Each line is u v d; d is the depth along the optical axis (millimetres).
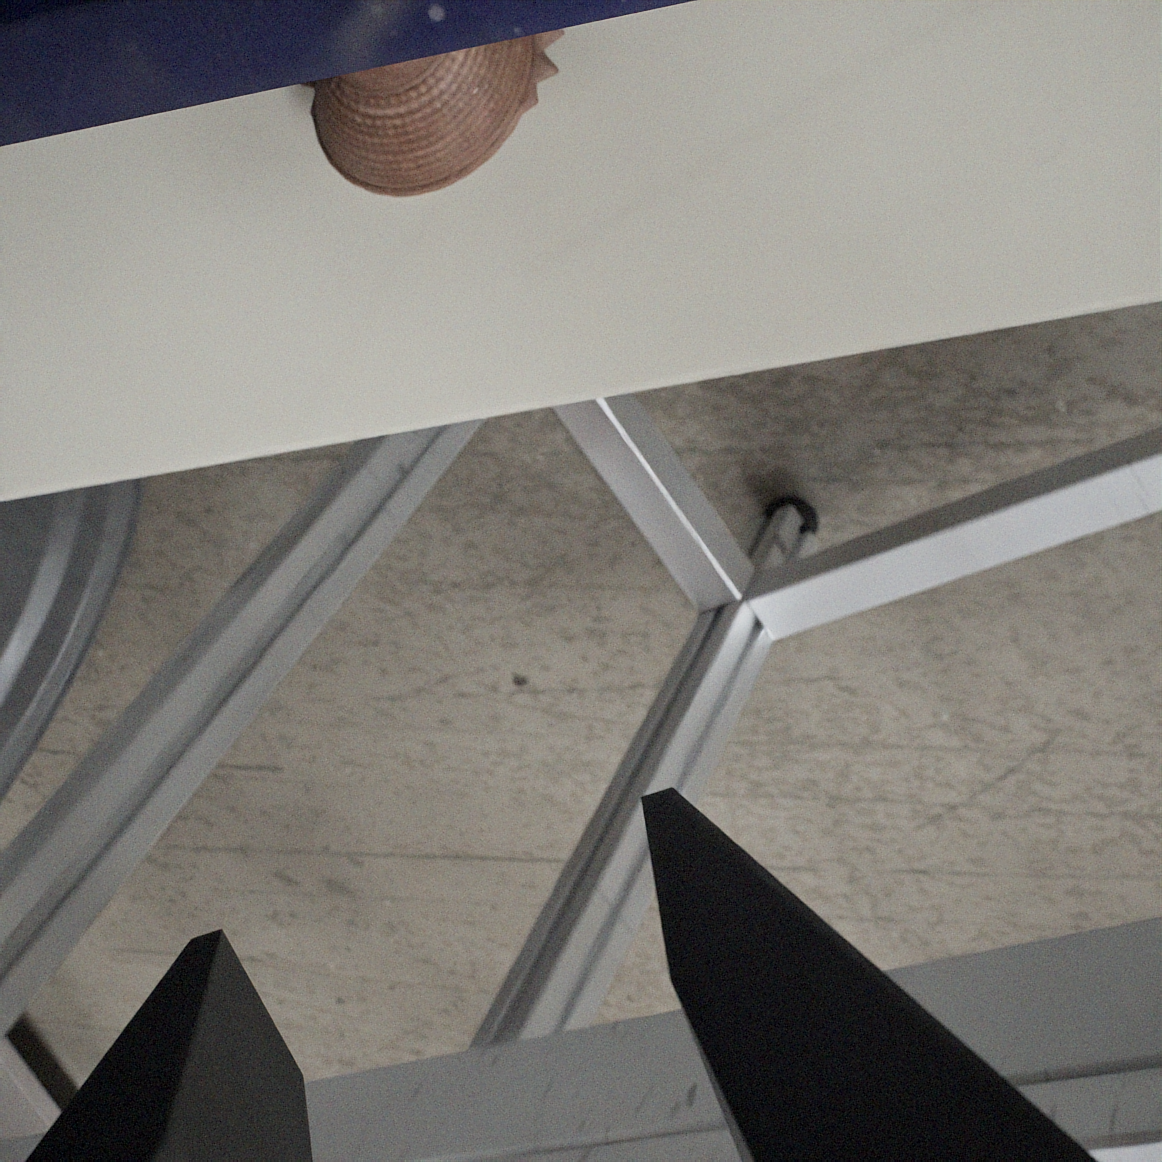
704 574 1247
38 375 319
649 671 1514
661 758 1128
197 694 870
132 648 1749
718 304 259
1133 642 1319
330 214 275
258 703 897
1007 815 1462
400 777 1714
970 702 1407
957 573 1168
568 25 120
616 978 1772
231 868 1903
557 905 1056
